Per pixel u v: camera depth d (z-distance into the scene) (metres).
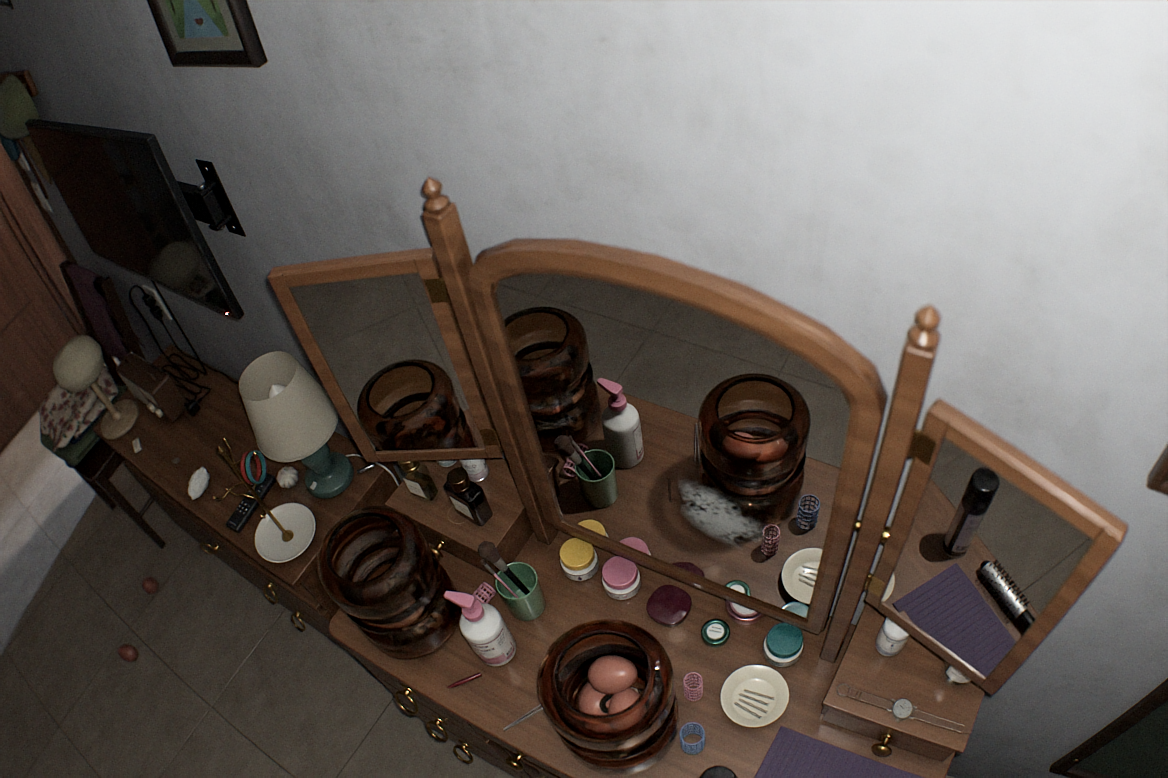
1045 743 1.241
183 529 2.361
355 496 1.732
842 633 1.105
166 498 2.017
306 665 2.104
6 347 2.799
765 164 0.721
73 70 1.329
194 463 1.861
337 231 1.214
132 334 2.164
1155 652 0.881
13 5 1.278
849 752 1.086
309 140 1.072
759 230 0.784
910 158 0.629
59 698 2.039
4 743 1.904
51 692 2.054
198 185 1.295
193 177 1.358
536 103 0.811
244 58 0.971
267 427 1.508
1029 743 1.273
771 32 0.613
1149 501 0.721
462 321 1.019
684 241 0.851
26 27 1.316
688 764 1.120
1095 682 1.014
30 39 1.346
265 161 1.177
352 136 1.014
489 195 0.962
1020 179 0.579
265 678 2.081
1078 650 0.981
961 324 0.724
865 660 1.100
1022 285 0.651
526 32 0.745
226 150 1.218
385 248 1.175
